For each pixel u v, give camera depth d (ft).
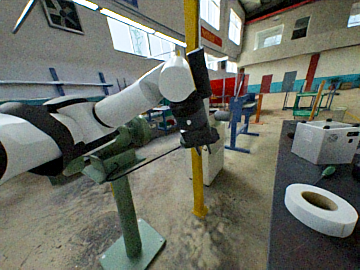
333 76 44.462
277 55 46.061
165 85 0.806
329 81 43.390
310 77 46.844
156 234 4.156
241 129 10.243
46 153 0.709
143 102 0.974
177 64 0.777
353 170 2.102
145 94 0.973
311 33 44.490
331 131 2.289
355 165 2.078
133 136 3.384
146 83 1.062
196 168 4.206
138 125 3.106
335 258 1.245
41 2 11.792
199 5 2.916
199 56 0.853
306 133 2.580
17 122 0.626
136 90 0.948
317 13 42.868
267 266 1.205
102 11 8.419
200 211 4.707
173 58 0.958
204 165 5.588
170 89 0.820
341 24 41.054
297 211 1.552
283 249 1.309
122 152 2.842
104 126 1.108
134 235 3.586
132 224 3.478
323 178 2.173
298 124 2.731
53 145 0.741
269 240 1.380
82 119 1.000
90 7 8.099
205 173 5.692
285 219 1.565
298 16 45.041
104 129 1.096
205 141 1.227
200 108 1.019
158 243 3.935
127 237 3.508
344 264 1.204
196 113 1.009
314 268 1.187
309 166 2.467
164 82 0.796
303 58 46.762
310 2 43.050
